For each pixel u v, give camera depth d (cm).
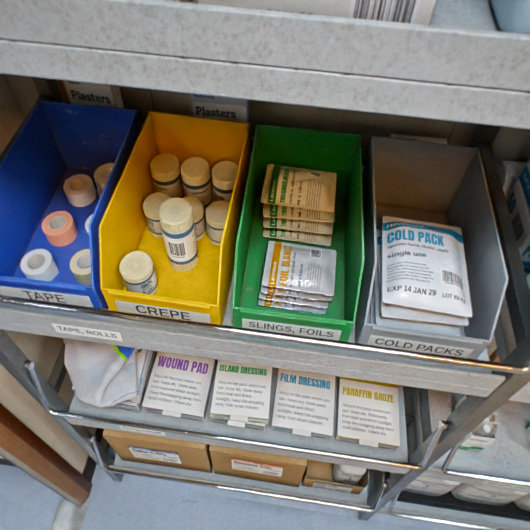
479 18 33.5
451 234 62.7
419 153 68.6
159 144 74.2
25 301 54.0
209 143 72.5
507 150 78.6
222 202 69.8
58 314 64.5
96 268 59.7
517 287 57.9
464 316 59.1
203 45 28.8
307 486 126.4
